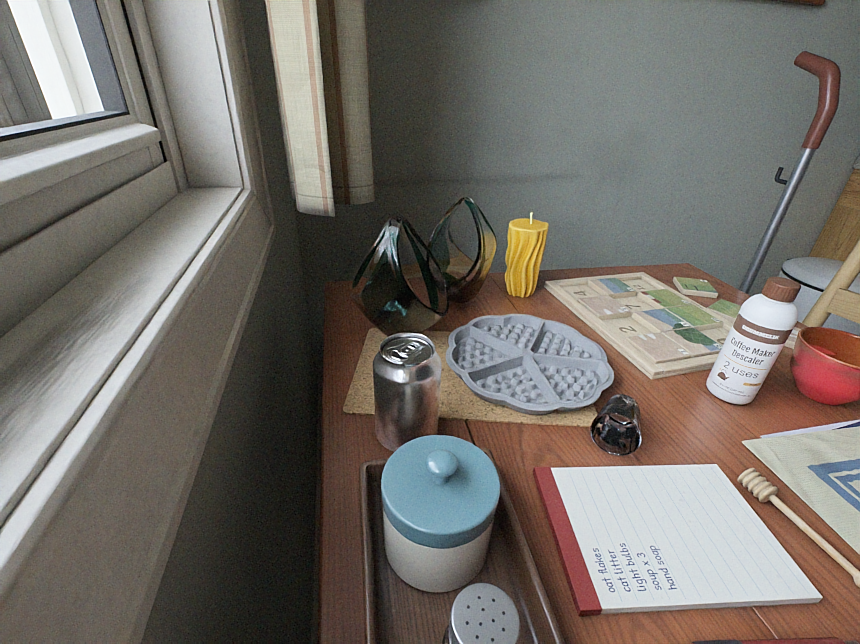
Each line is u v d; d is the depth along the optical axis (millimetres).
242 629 388
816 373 506
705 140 1292
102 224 329
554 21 1038
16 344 219
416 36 991
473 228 1270
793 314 456
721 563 336
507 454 435
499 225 1284
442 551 279
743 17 1133
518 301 738
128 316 248
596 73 1122
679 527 362
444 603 301
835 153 1423
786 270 1374
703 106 1235
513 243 705
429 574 294
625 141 1237
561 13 1033
